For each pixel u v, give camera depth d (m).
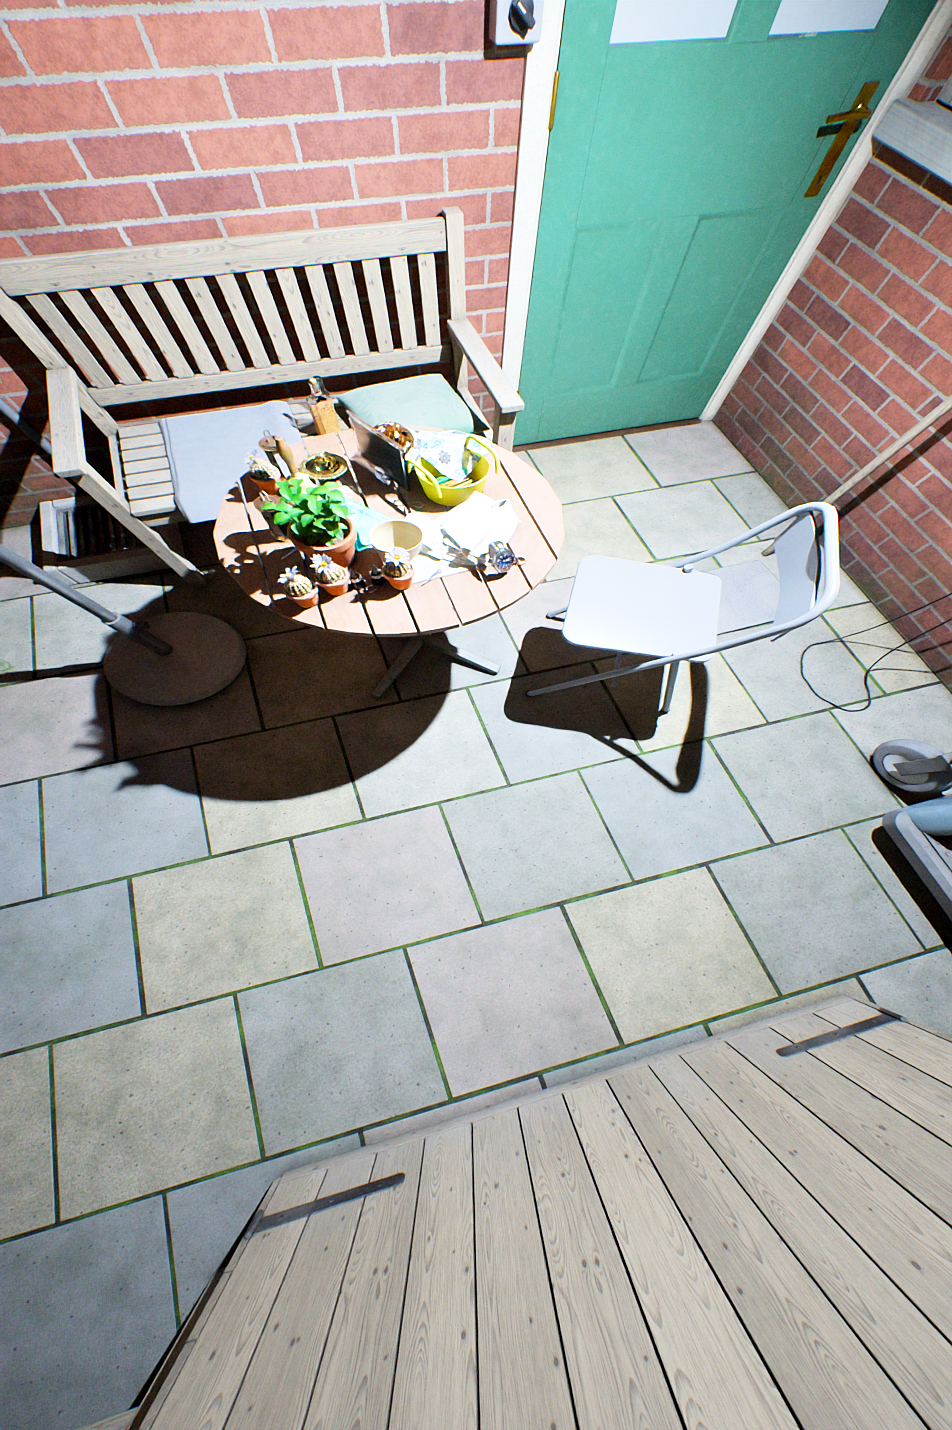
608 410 2.004
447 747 1.525
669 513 1.949
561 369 1.770
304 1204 0.972
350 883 1.355
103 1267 1.032
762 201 1.386
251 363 1.480
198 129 1.002
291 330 1.417
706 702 1.608
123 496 1.399
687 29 1.039
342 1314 0.720
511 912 1.333
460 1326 0.660
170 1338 0.992
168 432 1.473
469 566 0.942
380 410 1.413
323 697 1.586
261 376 1.455
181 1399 0.655
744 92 1.150
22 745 1.498
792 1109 0.906
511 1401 0.561
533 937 1.309
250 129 1.019
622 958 1.293
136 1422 0.765
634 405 2.012
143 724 1.535
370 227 1.190
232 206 1.128
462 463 1.004
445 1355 0.628
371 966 1.273
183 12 0.865
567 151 1.176
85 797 1.437
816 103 1.202
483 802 1.456
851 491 1.715
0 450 1.554
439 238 1.244
